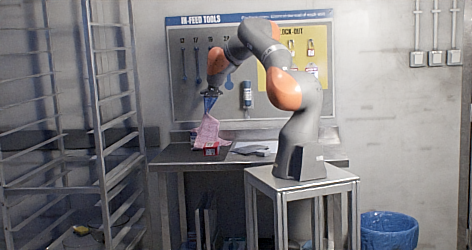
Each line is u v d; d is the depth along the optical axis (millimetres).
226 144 2971
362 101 3002
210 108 2922
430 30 2897
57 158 3016
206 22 2977
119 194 3233
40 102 3167
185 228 3156
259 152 2668
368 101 2999
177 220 3235
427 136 3008
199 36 2995
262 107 3042
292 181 2146
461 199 3056
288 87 2114
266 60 2288
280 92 2114
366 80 2978
